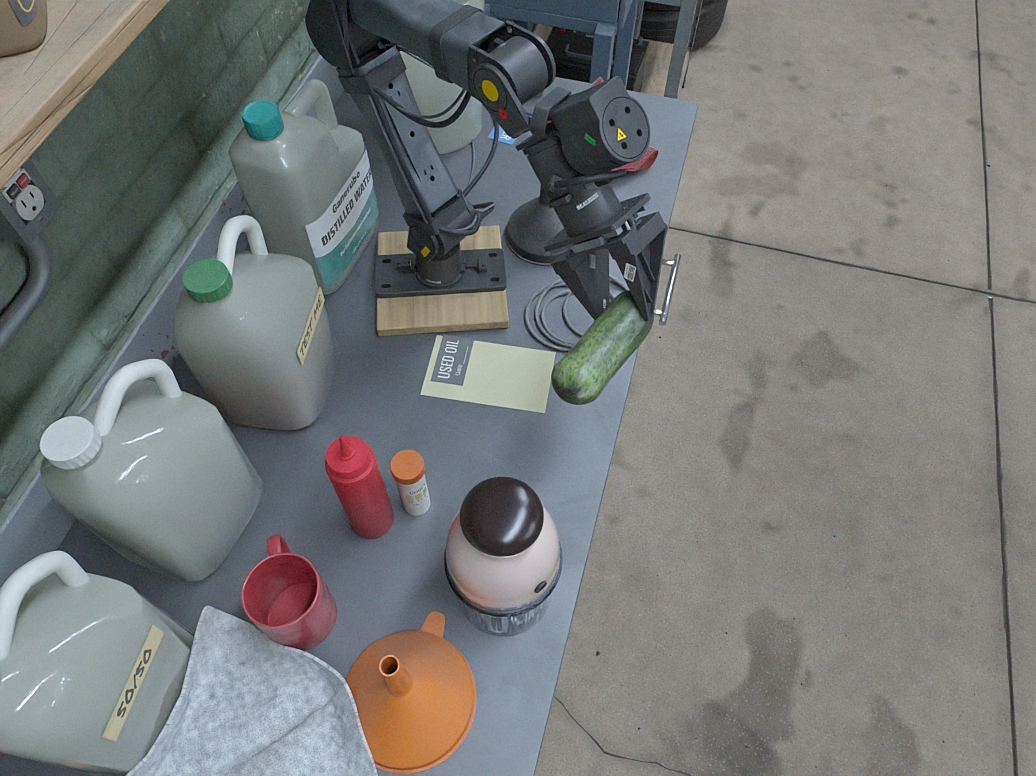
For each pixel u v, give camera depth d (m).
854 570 1.831
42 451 0.704
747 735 1.640
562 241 0.796
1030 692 1.688
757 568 1.833
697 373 2.124
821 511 1.910
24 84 0.519
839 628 1.760
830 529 1.886
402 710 0.771
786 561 1.842
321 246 1.052
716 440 2.014
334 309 1.126
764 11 3.014
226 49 1.089
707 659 1.722
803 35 2.933
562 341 1.091
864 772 1.604
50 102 0.513
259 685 0.847
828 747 1.629
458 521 0.759
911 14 3.007
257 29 1.154
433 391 1.051
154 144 0.984
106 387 0.745
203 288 0.805
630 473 1.963
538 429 1.022
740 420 2.046
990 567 1.837
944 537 1.876
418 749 0.787
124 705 0.708
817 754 1.622
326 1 0.809
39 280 0.828
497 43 0.747
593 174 0.719
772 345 2.174
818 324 2.214
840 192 2.494
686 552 1.853
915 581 1.818
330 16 0.822
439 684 0.799
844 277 2.306
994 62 2.851
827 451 1.998
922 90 2.765
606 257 0.853
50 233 0.856
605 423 1.027
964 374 2.125
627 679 1.699
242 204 1.149
